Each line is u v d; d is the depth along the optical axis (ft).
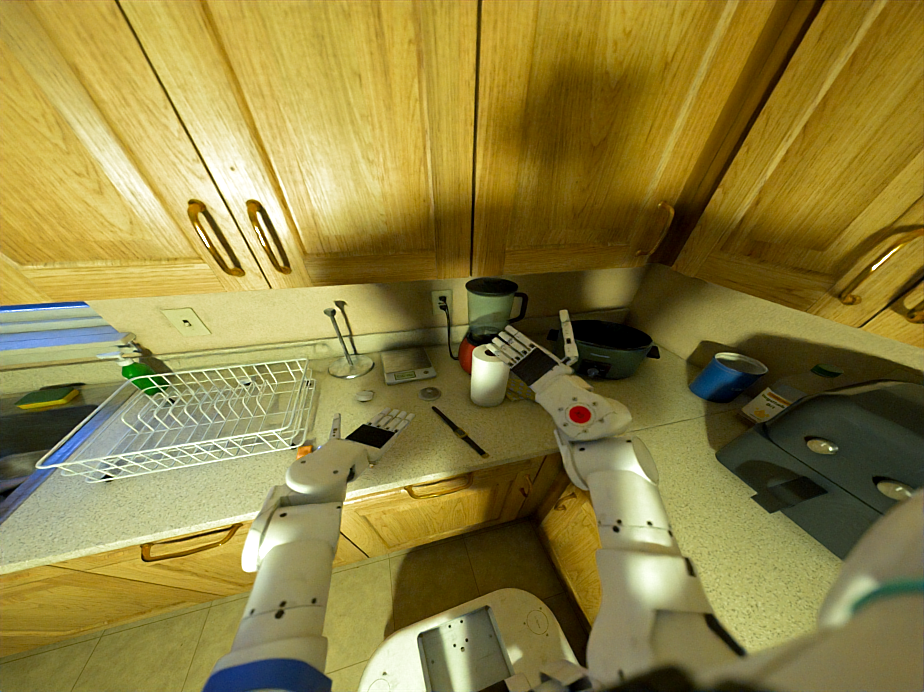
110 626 3.013
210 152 1.300
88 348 2.577
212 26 1.073
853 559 0.435
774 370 2.753
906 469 1.356
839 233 1.472
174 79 1.130
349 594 3.558
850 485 1.542
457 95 1.371
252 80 1.193
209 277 1.663
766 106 1.627
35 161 1.193
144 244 1.486
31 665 3.002
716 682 0.226
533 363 1.669
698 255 2.134
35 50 1.020
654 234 2.227
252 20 1.081
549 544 3.642
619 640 0.818
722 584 1.594
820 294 1.579
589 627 3.033
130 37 1.040
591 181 1.821
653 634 0.811
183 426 2.409
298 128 1.318
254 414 2.635
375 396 2.880
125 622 3.042
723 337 3.119
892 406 1.547
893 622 0.238
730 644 0.864
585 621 3.093
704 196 2.112
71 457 2.208
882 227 1.358
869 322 1.437
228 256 1.611
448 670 2.616
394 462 2.226
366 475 2.126
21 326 2.652
